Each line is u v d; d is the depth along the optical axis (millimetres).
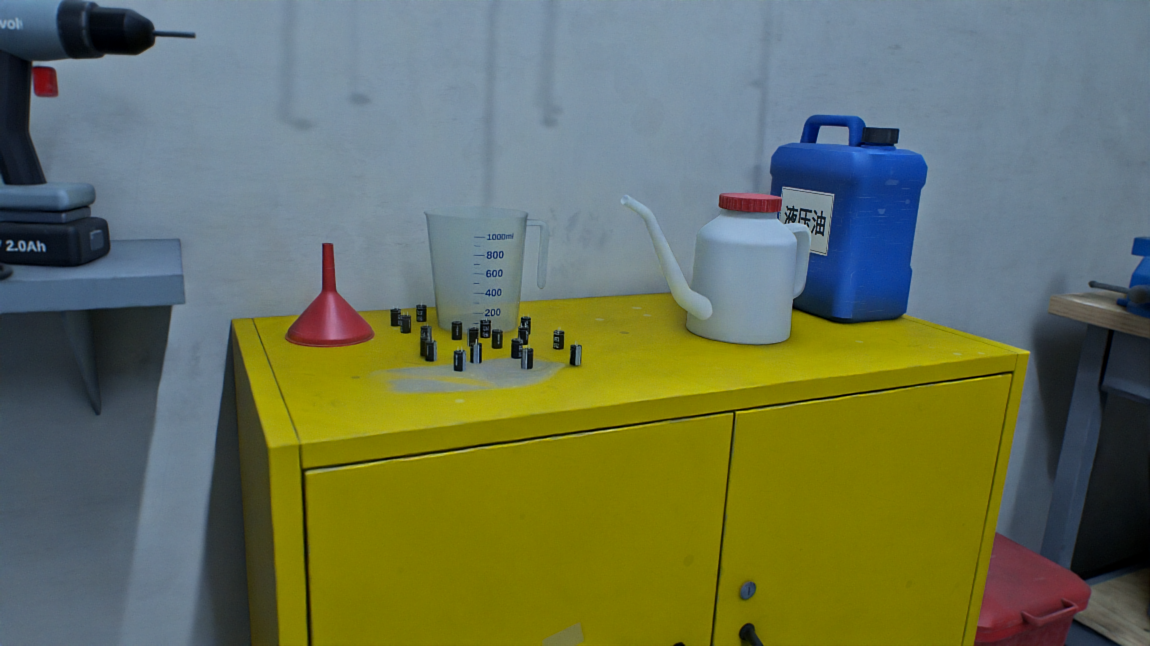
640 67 1164
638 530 822
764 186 1309
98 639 1034
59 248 765
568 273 1195
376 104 1021
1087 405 1617
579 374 852
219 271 990
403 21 1011
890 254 1122
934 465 998
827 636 989
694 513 848
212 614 1090
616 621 839
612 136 1172
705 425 826
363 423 695
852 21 1305
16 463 945
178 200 952
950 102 1439
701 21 1188
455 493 722
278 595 674
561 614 806
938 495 1015
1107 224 1717
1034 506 1853
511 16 1067
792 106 1295
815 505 924
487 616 768
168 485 1025
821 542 944
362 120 1019
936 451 993
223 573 1083
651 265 1253
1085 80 1577
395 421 703
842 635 1001
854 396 909
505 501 746
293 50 965
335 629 704
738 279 979
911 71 1383
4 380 920
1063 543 1683
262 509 743
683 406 808
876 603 1015
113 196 922
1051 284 1684
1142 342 1513
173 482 1027
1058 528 1689
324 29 974
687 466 829
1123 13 1578
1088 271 1728
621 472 795
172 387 999
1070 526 1678
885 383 925
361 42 996
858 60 1329
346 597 701
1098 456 1917
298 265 1028
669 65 1183
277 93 969
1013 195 1568
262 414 704
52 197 757
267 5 942
